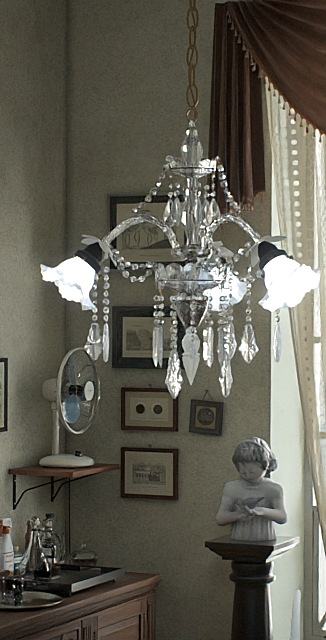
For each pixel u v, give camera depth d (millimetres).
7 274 7040
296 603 4473
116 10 7421
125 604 6849
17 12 7112
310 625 7243
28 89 7198
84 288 3772
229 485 6768
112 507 7406
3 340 7010
